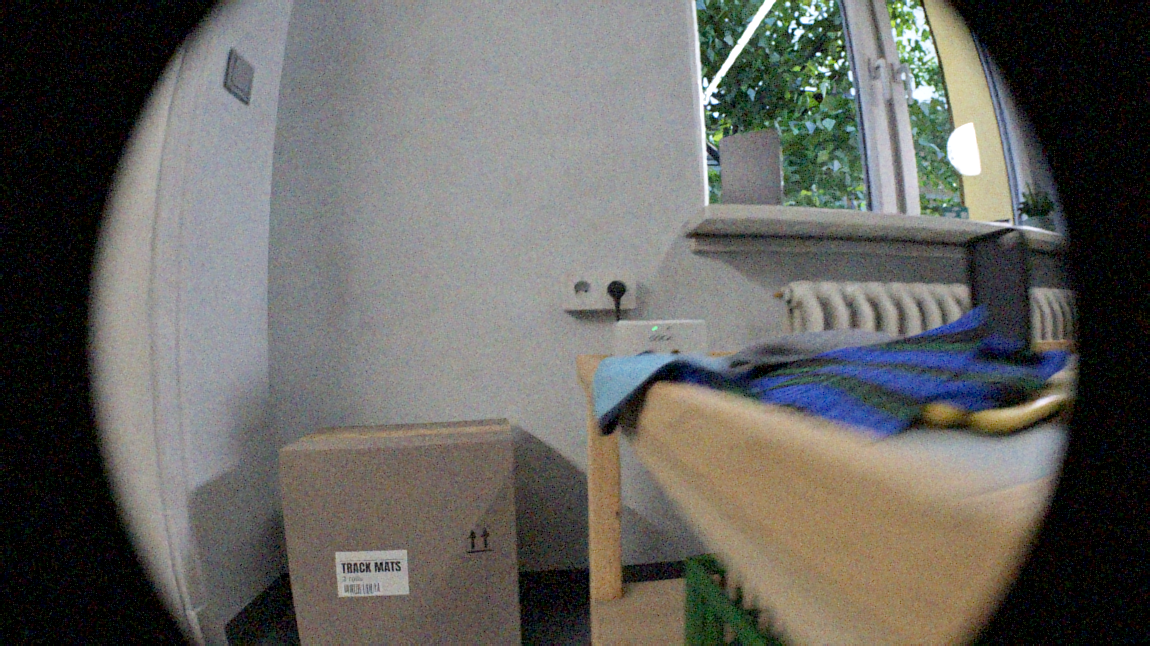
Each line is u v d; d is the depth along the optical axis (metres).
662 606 0.681
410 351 0.894
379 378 0.888
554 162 0.926
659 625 0.631
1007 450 0.163
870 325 0.833
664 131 0.949
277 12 0.819
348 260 0.885
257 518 0.794
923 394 0.217
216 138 0.685
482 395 0.907
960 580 0.051
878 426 0.206
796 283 0.869
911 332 0.847
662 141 0.948
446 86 0.906
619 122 0.940
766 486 0.109
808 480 0.091
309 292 0.876
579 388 0.925
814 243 0.955
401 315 0.894
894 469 0.068
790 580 0.097
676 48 0.954
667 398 0.199
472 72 0.912
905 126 1.246
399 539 0.647
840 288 0.867
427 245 0.900
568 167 0.928
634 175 0.941
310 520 0.617
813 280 0.977
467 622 0.668
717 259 0.956
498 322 0.911
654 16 0.951
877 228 0.872
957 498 0.055
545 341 0.920
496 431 0.749
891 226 0.852
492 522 0.681
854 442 0.087
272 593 0.805
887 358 0.285
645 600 0.701
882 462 0.072
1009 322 0.405
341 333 0.882
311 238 0.878
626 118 0.941
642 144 0.944
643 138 0.944
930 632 0.055
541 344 0.919
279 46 0.851
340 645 0.621
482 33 0.914
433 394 0.898
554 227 0.924
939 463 0.068
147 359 0.546
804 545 0.092
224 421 0.721
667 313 0.944
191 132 0.595
